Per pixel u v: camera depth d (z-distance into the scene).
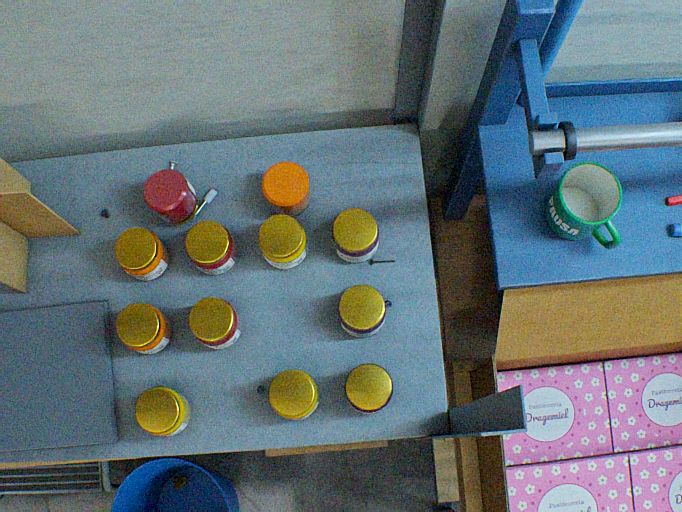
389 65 1.027
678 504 1.239
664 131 0.779
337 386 1.057
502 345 1.169
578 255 1.029
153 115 1.112
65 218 1.111
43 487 2.066
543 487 1.250
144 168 1.125
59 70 0.948
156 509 2.275
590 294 1.096
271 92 1.077
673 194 1.046
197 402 1.054
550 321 1.135
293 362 1.065
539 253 1.031
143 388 1.059
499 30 0.871
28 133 1.122
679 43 1.007
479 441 1.359
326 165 1.122
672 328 1.172
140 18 0.853
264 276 1.090
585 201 1.039
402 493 2.297
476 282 1.512
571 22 0.849
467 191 1.359
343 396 1.054
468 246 1.527
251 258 1.095
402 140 1.129
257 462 2.321
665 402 1.354
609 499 1.244
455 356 1.483
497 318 1.497
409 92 1.061
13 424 1.030
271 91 1.074
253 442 1.043
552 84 1.038
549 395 1.360
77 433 1.027
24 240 1.091
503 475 1.026
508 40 0.836
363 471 2.312
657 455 1.257
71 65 0.939
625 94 1.077
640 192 1.047
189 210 1.072
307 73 1.030
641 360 1.370
